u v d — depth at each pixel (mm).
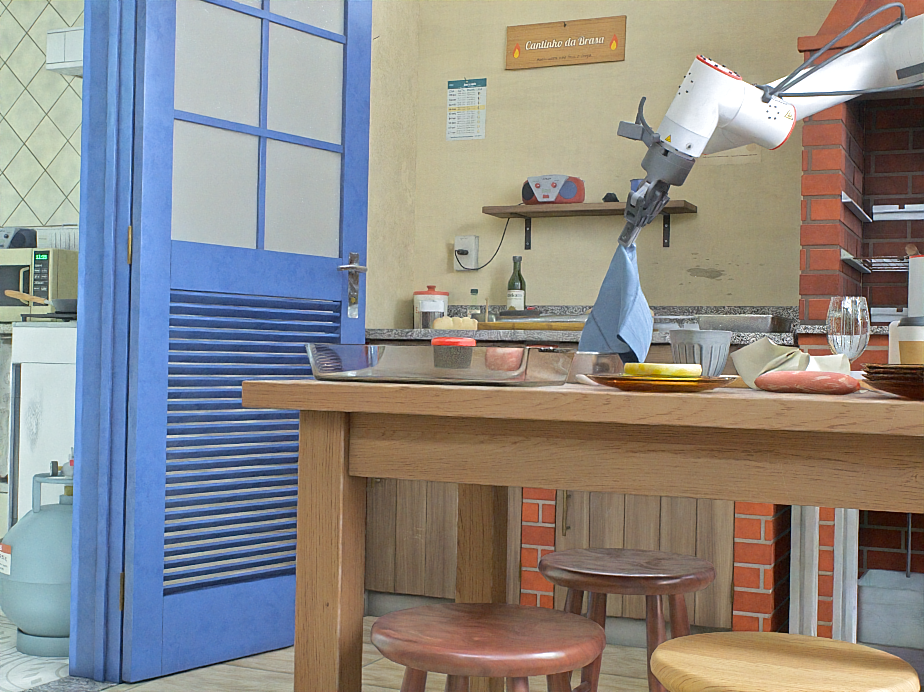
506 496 2186
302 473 1674
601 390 1540
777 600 3385
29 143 5118
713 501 3353
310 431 1670
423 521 3704
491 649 1437
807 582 2148
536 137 4216
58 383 3607
